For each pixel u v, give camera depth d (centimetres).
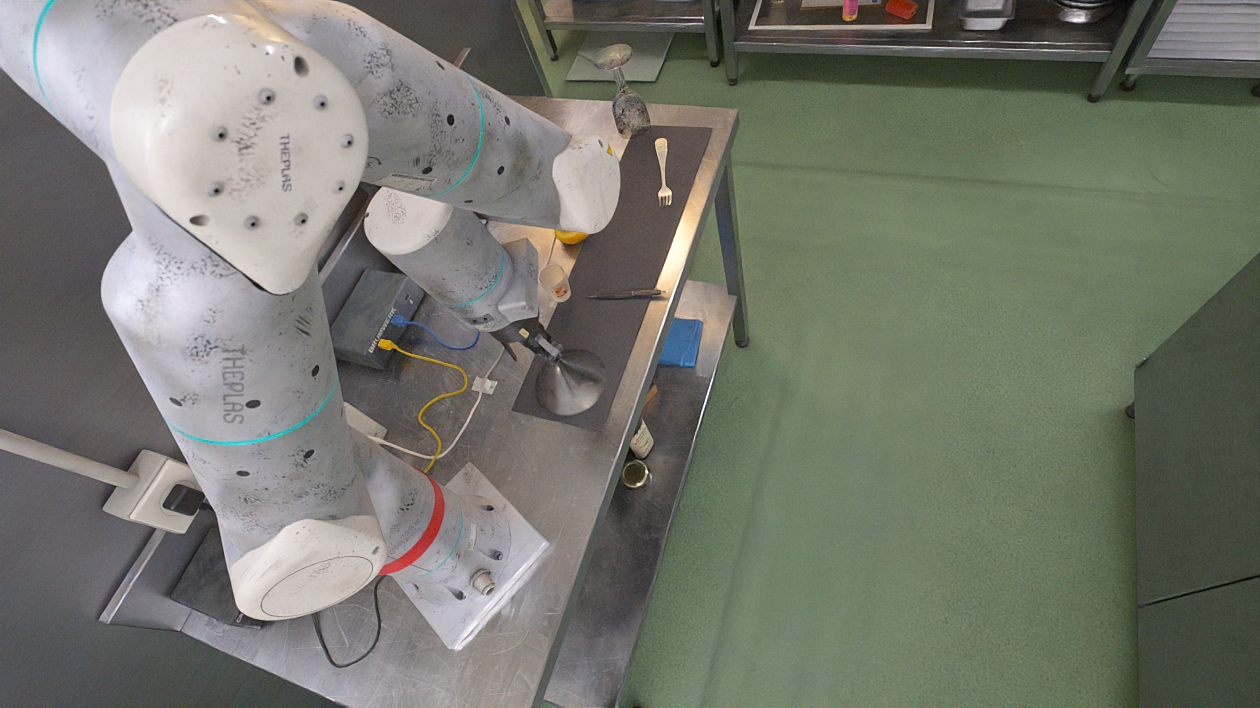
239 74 24.4
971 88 234.9
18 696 79.1
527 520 92.6
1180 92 215.4
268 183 27.8
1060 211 202.5
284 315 34.3
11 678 78.0
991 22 215.9
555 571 88.5
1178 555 123.6
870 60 252.5
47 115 71.2
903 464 174.2
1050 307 187.6
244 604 49.8
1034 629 149.9
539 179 55.5
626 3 270.0
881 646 154.4
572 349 103.9
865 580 162.2
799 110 247.0
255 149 26.4
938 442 175.2
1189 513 122.7
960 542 162.0
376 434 102.7
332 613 92.0
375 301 111.6
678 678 159.9
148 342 32.0
